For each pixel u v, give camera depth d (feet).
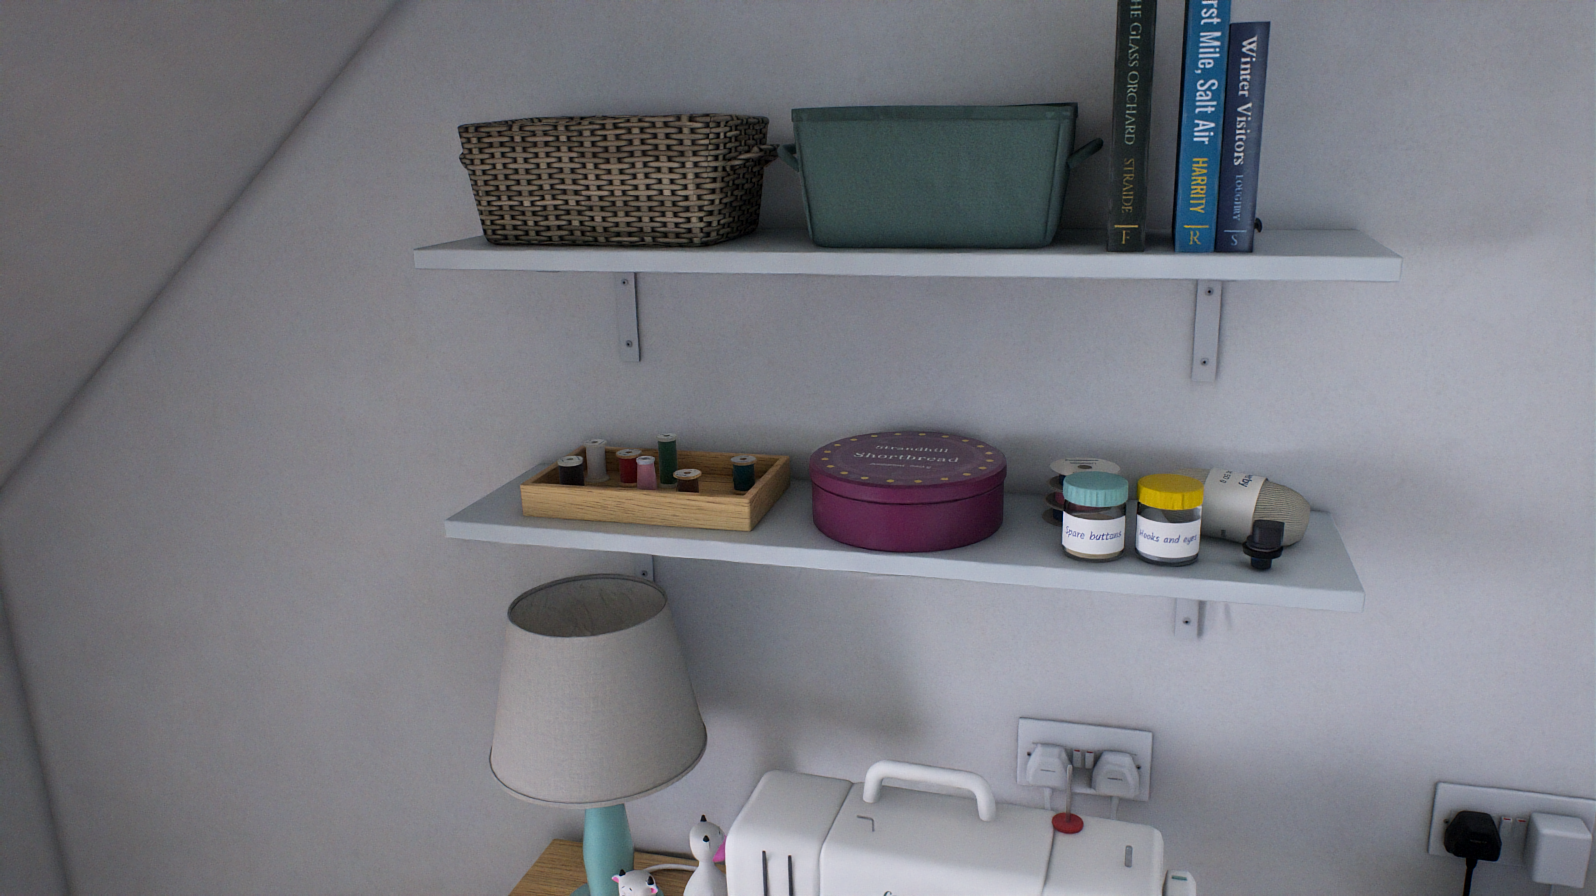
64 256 4.148
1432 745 3.981
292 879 5.643
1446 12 3.401
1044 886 3.216
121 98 3.609
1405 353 3.675
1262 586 3.302
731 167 3.547
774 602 4.522
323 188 4.575
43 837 5.945
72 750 5.821
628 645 3.980
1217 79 3.037
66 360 4.836
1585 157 3.404
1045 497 3.893
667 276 4.281
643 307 4.340
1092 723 4.298
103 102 3.564
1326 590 3.258
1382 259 2.994
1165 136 3.696
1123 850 3.347
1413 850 4.097
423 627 5.018
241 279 4.794
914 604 4.364
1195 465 3.945
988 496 3.660
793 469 4.351
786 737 4.671
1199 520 3.428
